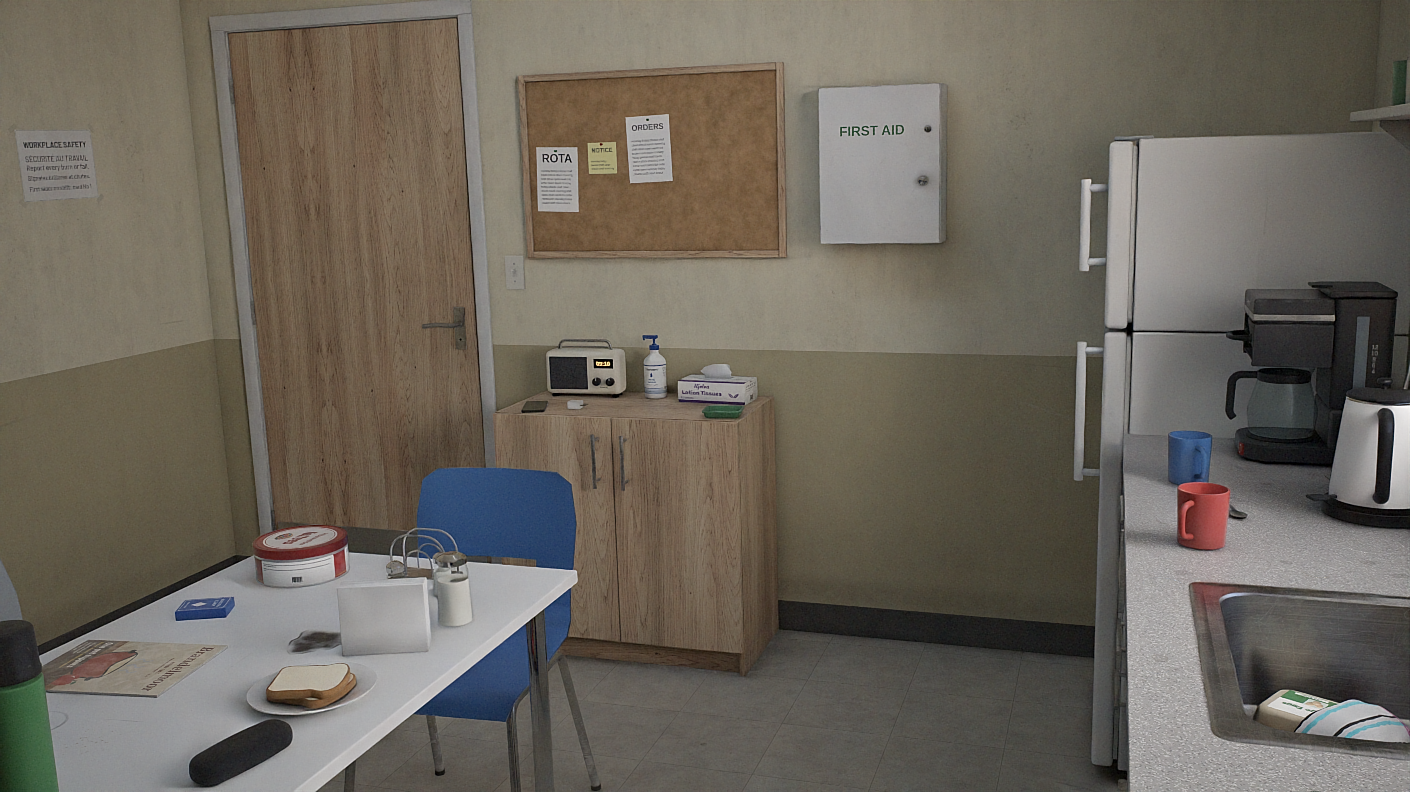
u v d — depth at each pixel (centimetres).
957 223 376.6
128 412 427.5
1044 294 372.7
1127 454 268.0
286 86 437.9
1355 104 338.7
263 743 176.3
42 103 389.5
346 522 464.3
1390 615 176.8
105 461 418.4
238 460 473.8
